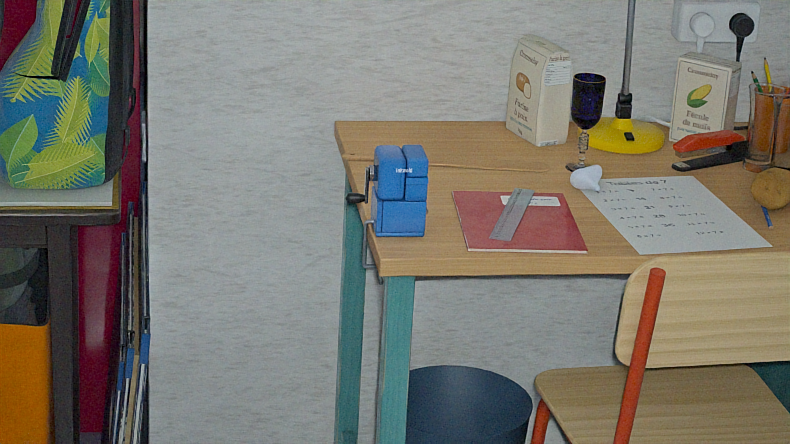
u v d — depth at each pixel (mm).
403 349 2513
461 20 2928
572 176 2686
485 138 2904
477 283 3127
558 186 2710
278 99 2937
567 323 3186
